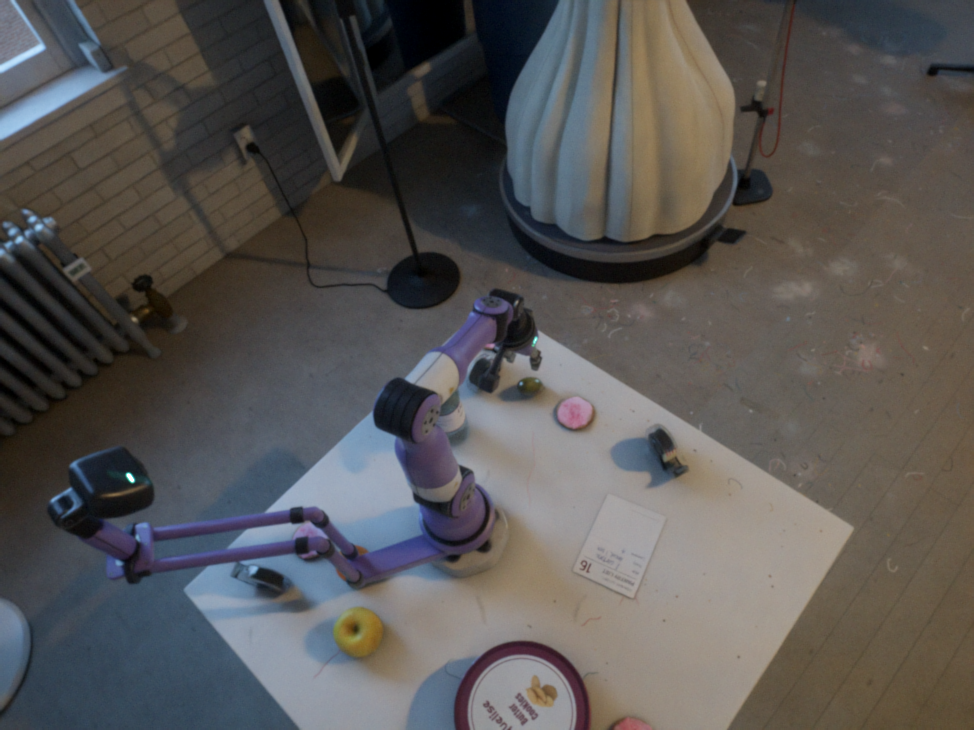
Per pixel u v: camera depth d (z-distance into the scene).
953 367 2.018
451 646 1.028
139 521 2.023
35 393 2.120
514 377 1.294
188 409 2.241
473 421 1.249
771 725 1.543
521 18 2.410
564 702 0.897
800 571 1.033
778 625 0.992
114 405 2.284
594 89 1.889
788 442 1.942
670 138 1.957
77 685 1.762
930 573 1.692
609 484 1.150
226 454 2.125
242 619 1.084
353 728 0.975
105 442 2.201
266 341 2.370
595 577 1.062
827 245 2.343
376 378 2.229
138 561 0.813
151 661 1.780
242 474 2.078
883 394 1.994
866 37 3.016
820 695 1.566
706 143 2.012
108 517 0.717
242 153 2.424
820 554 1.044
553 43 1.939
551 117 2.000
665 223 2.175
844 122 2.700
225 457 2.120
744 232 2.217
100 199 2.153
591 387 1.263
